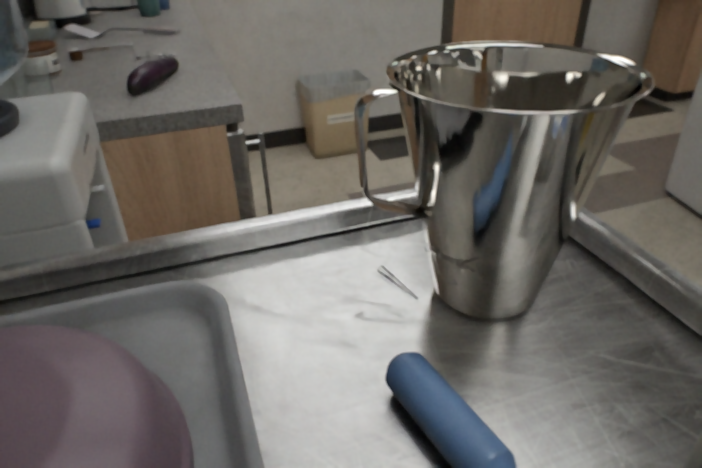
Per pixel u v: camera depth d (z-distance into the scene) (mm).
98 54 1451
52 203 636
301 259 507
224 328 395
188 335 416
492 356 393
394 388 347
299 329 424
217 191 1135
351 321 430
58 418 272
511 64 433
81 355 317
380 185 2726
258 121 3085
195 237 494
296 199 2622
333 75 3049
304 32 2921
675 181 2472
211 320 421
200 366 388
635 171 2783
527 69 431
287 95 3065
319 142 2969
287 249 523
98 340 337
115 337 417
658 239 2231
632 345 399
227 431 336
